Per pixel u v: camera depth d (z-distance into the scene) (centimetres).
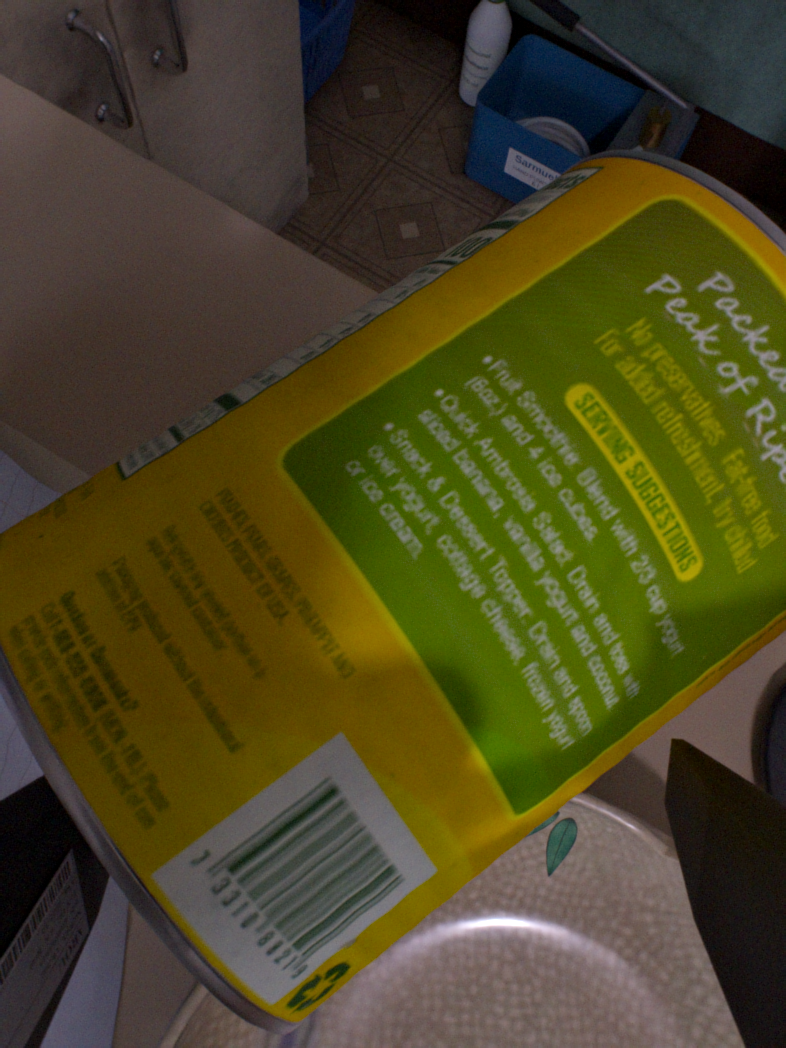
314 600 9.6
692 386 10.4
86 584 9.9
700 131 146.8
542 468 10.1
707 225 11.0
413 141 151.2
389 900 10.4
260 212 123.9
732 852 10.2
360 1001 26.6
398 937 11.4
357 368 11.0
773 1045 9.6
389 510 9.9
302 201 133.8
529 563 9.9
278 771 9.3
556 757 10.7
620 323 10.6
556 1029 26.8
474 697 9.9
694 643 11.0
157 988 27.3
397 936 11.2
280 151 120.0
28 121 38.6
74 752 9.1
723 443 10.4
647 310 10.6
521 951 27.4
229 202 115.1
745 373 10.5
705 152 149.3
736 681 32.0
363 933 10.4
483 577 9.8
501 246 11.8
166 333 35.4
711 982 26.7
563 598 10.0
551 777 10.9
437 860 10.5
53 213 37.1
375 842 9.9
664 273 10.8
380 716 9.6
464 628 9.8
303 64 141.3
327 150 149.2
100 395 34.3
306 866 9.6
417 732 9.7
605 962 27.4
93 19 78.9
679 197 11.3
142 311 35.7
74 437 33.6
